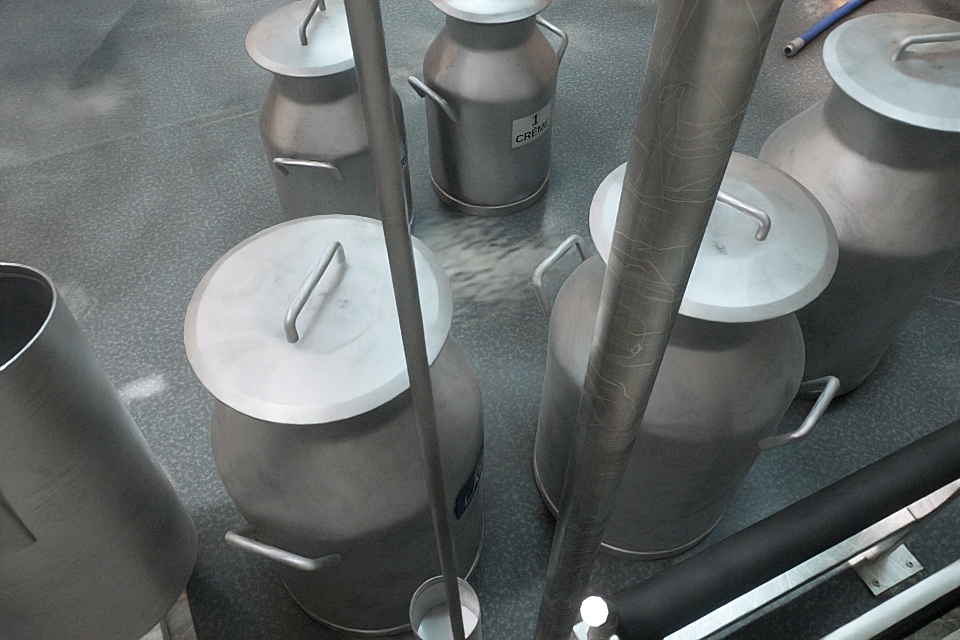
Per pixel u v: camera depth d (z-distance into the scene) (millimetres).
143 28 2175
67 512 228
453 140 1565
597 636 697
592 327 939
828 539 783
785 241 821
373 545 872
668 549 1205
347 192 1439
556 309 1023
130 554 253
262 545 816
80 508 231
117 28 2175
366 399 711
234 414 852
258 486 839
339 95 1333
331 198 1446
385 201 231
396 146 220
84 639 253
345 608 1049
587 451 298
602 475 309
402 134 1468
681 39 156
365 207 1484
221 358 734
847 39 1067
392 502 839
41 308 252
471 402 921
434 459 351
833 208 1105
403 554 925
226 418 871
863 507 795
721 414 900
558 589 429
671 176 182
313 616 1147
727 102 165
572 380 963
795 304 783
